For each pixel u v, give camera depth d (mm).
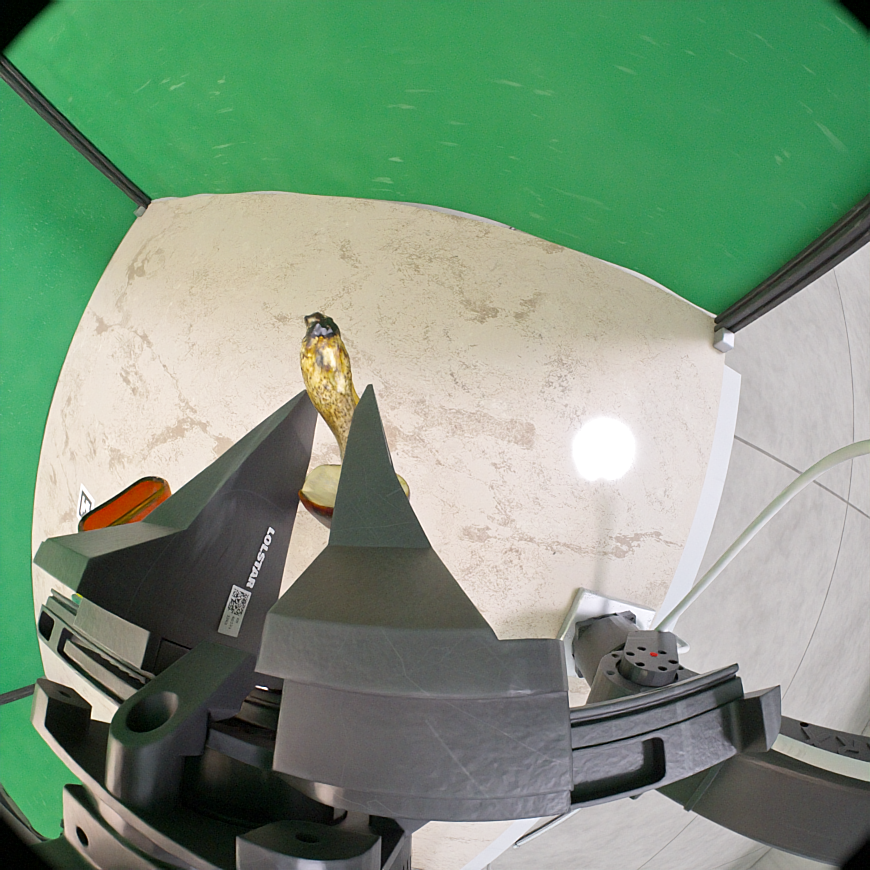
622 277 294
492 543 269
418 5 94
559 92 141
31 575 311
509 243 307
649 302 288
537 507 270
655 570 252
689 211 189
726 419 268
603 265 297
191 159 280
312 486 96
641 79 104
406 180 290
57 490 324
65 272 296
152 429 313
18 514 288
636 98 119
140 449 312
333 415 90
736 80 66
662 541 256
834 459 91
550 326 291
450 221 317
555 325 291
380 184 303
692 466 262
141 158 265
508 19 95
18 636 229
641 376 278
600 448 273
